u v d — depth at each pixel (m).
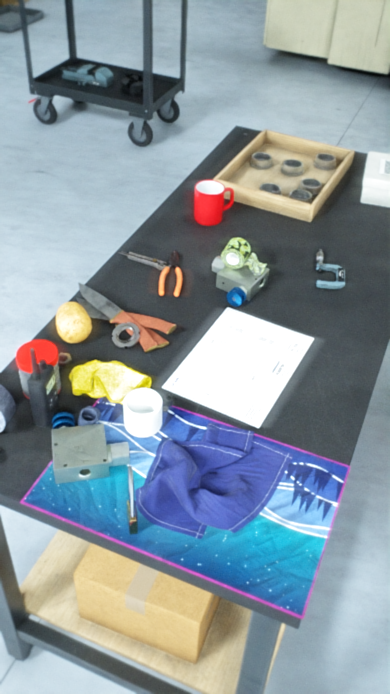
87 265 3.037
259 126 4.279
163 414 1.266
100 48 5.253
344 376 1.370
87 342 1.412
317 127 4.310
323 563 1.960
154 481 1.097
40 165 3.740
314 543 1.072
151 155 3.899
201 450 1.186
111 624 1.556
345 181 2.014
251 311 1.518
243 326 1.474
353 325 1.497
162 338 1.421
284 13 4.901
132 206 3.451
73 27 4.174
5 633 1.616
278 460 1.194
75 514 1.092
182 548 1.054
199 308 1.517
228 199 1.898
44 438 1.210
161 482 1.103
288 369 1.377
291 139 2.127
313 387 1.342
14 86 4.586
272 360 1.396
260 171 2.026
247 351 1.414
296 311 1.525
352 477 2.202
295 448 1.219
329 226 1.813
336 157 2.096
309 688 1.694
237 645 1.566
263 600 0.995
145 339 1.403
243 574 1.025
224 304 1.532
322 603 1.867
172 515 1.097
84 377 1.310
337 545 2.007
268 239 1.750
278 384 1.342
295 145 2.133
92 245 3.161
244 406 1.292
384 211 1.888
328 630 1.809
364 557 1.981
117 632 1.572
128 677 1.520
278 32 4.998
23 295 2.849
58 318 1.383
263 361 1.392
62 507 1.101
